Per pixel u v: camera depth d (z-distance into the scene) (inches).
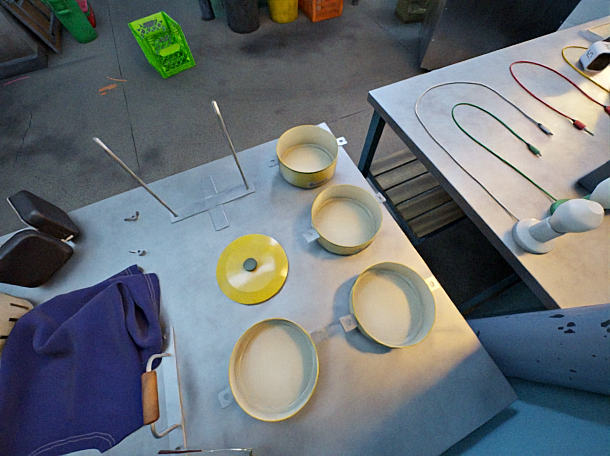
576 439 11.29
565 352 12.51
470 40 68.52
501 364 17.17
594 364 11.25
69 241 19.62
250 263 17.66
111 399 14.73
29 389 14.85
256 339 16.35
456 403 14.79
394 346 15.47
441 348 16.15
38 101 74.56
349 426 14.31
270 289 17.44
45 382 15.08
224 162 23.25
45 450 13.69
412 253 19.14
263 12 98.44
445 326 16.76
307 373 15.47
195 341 16.36
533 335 14.48
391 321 16.84
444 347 16.17
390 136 67.36
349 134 67.70
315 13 91.67
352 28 92.76
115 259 18.94
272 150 23.91
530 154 23.69
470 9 62.51
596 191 17.73
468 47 70.13
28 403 14.57
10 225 55.23
